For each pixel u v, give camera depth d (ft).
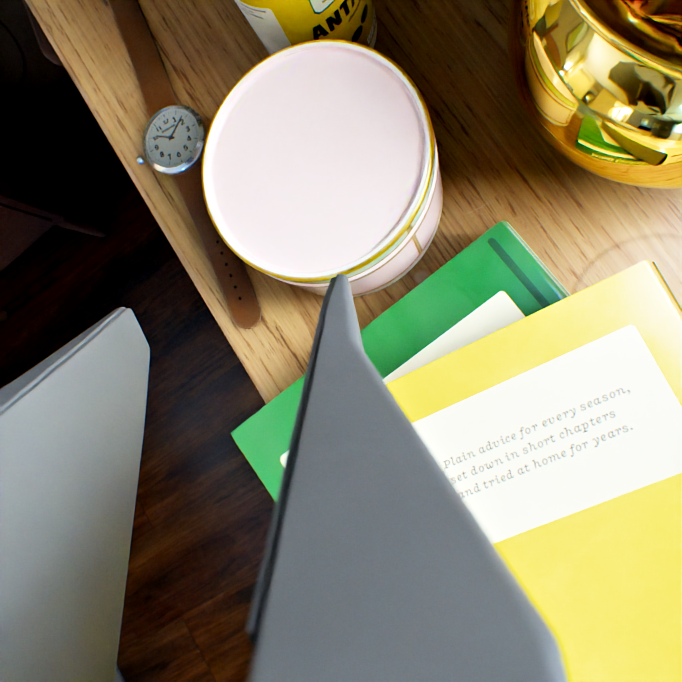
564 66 0.502
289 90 0.657
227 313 0.884
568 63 0.498
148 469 3.629
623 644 0.540
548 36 0.506
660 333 0.537
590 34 0.472
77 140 3.862
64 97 3.904
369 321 0.816
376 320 0.700
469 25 0.784
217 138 0.682
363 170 0.629
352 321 0.251
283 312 0.856
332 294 0.283
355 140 0.632
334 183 0.638
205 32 0.908
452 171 0.786
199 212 0.888
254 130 0.669
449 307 0.674
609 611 0.544
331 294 0.283
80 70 0.980
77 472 0.286
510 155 0.764
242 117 0.674
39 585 0.256
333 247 0.636
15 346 3.975
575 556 0.554
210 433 3.504
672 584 0.529
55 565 0.266
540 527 0.564
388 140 0.620
